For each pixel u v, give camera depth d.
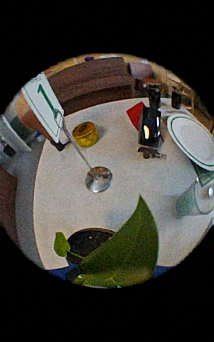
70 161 0.304
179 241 0.135
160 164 0.237
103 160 0.279
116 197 0.225
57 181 0.280
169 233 0.155
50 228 0.215
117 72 0.875
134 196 0.217
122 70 0.838
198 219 0.141
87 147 0.315
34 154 1.641
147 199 0.207
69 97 0.977
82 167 0.283
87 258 0.053
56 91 0.990
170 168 0.225
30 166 1.507
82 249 0.112
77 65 0.668
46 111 0.072
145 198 0.209
